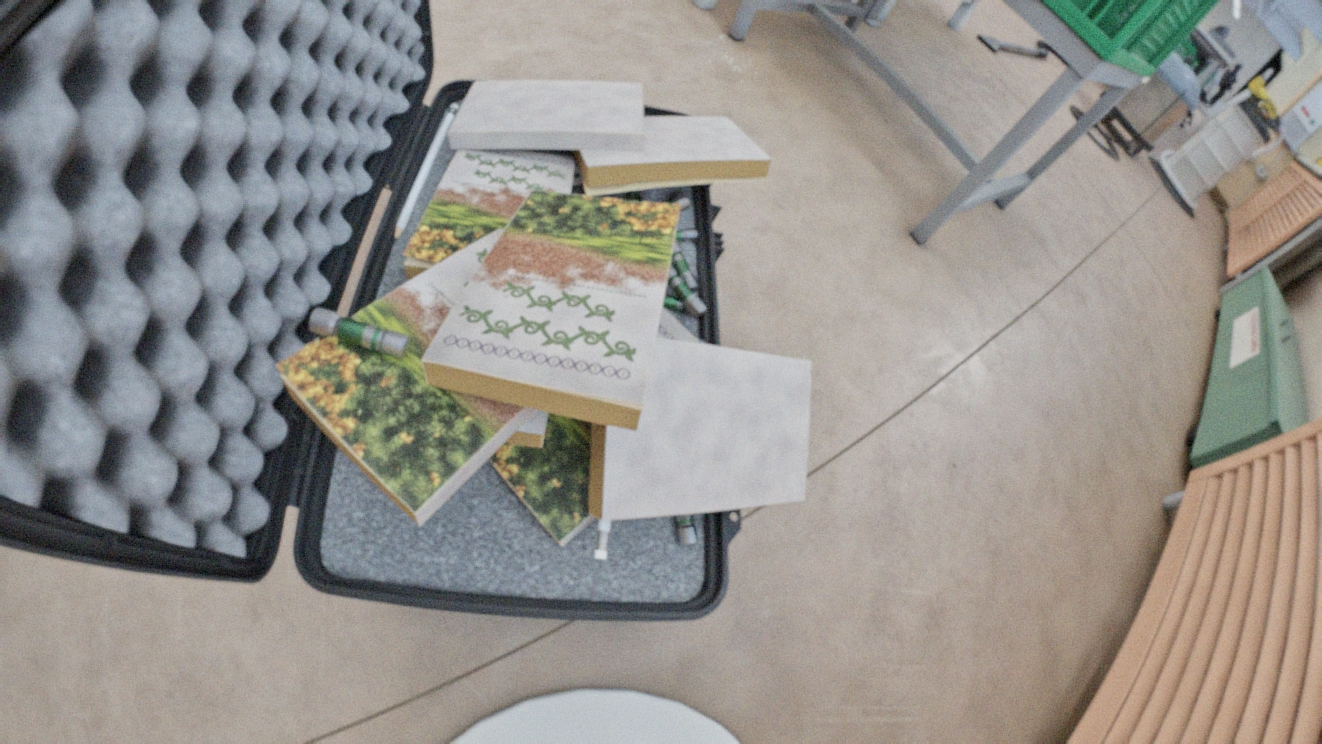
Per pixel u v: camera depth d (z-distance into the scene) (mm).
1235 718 220
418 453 222
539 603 298
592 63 754
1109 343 828
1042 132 1204
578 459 322
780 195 714
